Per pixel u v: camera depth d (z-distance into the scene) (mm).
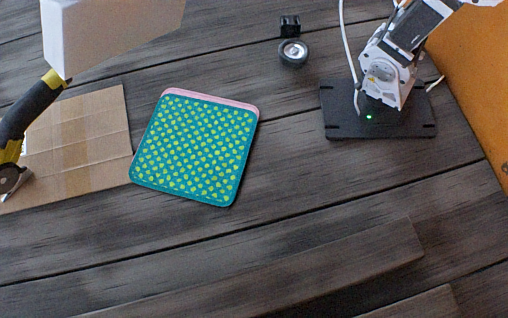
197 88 795
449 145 730
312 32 854
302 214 693
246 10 885
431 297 564
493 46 632
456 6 465
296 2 894
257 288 579
